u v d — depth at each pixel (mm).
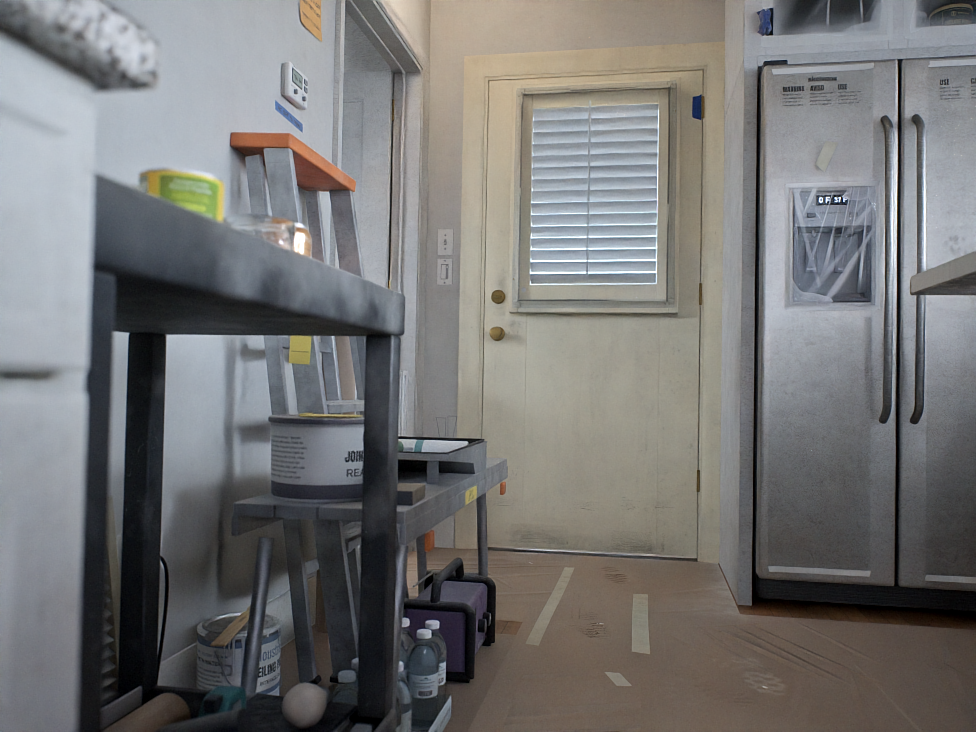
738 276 2785
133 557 1294
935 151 2510
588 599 2699
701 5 3397
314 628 2319
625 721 1715
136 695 1245
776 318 2580
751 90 2711
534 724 1691
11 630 404
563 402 3456
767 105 2604
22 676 409
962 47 2597
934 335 2496
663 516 3368
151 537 1305
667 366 3383
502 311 3515
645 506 3383
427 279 3577
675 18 3415
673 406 3374
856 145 2552
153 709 1191
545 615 2492
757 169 2728
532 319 3490
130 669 1289
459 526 3504
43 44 438
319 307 926
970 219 2486
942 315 2493
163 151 1618
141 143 1547
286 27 2164
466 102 3549
